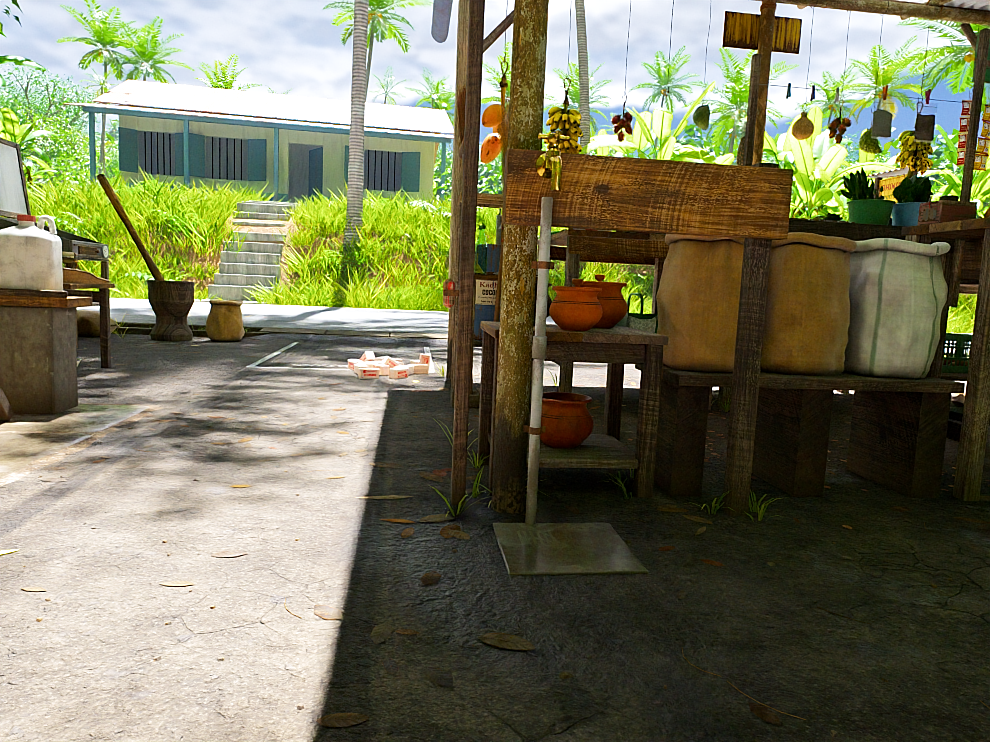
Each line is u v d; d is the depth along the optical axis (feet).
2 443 7.044
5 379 8.409
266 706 2.978
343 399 10.639
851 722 3.056
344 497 5.873
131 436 7.667
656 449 6.720
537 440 5.294
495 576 4.418
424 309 42.394
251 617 3.745
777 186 5.379
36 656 3.277
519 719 2.969
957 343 12.250
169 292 18.027
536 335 5.208
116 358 14.238
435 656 3.439
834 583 4.554
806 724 3.027
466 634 3.669
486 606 4.000
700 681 3.325
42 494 5.593
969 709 3.196
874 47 145.149
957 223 6.767
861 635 3.859
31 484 5.834
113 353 15.049
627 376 15.136
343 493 5.981
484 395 7.060
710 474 7.184
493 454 6.032
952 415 6.914
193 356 15.173
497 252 11.902
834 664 3.538
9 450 6.793
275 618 3.746
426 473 6.701
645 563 4.743
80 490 5.737
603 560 4.719
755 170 5.341
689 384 6.127
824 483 7.037
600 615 3.954
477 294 12.059
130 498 5.595
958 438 6.745
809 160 48.482
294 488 6.059
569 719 2.985
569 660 3.459
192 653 3.365
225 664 3.283
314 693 3.087
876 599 4.337
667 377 6.380
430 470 6.842
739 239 6.169
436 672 3.286
